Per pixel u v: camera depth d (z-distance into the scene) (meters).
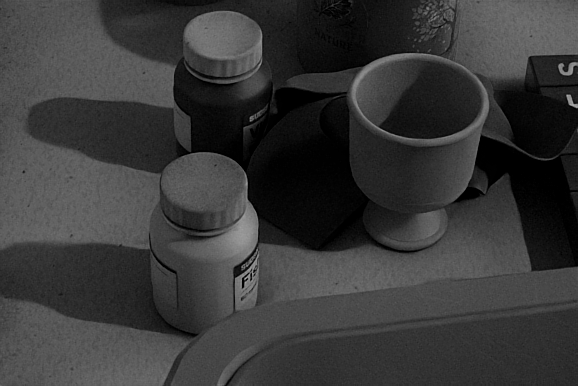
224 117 0.762
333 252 0.759
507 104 0.829
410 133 0.768
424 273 0.750
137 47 0.869
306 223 0.765
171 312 0.713
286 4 0.900
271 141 0.767
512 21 0.894
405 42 0.812
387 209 0.762
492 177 0.785
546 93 0.814
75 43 0.871
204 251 0.683
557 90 0.816
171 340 0.717
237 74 0.752
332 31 0.816
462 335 0.465
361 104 0.739
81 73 0.852
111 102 0.835
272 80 0.851
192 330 0.715
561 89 0.817
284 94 0.793
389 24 0.802
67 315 0.726
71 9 0.893
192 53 0.750
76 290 0.738
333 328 0.457
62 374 0.701
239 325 0.457
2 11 0.890
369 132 0.704
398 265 0.754
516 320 0.465
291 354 0.456
